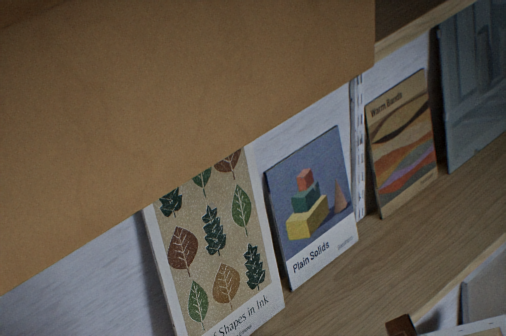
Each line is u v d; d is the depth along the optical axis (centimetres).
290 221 118.4
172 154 59.2
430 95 137.7
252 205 110.0
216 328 110.4
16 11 45.9
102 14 50.7
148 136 57.0
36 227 53.1
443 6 82.5
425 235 127.2
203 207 104.4
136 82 54.5
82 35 50.3
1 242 51.6
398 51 126.6
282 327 115.3
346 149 126.3
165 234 101.3
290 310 118.1
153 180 58.8
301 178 118.4
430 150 137.1
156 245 100.7
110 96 53.4
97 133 53.8
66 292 97.0
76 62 50.7
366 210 136.6
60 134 51.8
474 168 140.6
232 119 62.2
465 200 133.1
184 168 60.6
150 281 106.4
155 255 101.0
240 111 62.5
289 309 118.3
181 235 103.0
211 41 57.9
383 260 123.9
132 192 57.8
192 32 56.4
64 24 49.1
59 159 52.4
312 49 65.8
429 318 168.3
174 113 57.9
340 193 124.3
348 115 123.5
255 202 110.3
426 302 114.3
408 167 134.1
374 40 71.2
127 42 52.8
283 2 61.5
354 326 112.8
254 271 112.9
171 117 57.8
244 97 62.3
